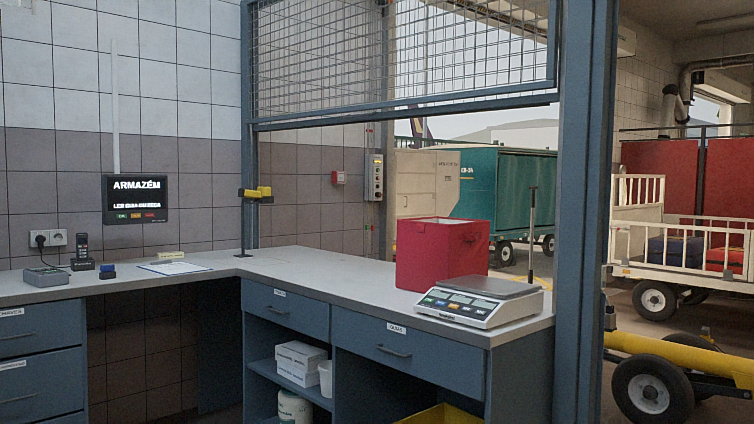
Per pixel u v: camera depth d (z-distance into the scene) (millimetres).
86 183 2667
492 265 7983
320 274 2454
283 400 2498
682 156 6422
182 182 3004
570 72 1698
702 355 2963
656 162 6637
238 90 3204
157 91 2877
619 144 6992
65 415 2134
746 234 4416
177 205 2992
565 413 1761
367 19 3868
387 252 4053
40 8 2486
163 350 2990
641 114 7429
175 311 3023
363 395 2224
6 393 1983
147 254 2896
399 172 6063
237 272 2598
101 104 2691
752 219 5527
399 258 2151
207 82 3067
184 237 3032
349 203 3862
